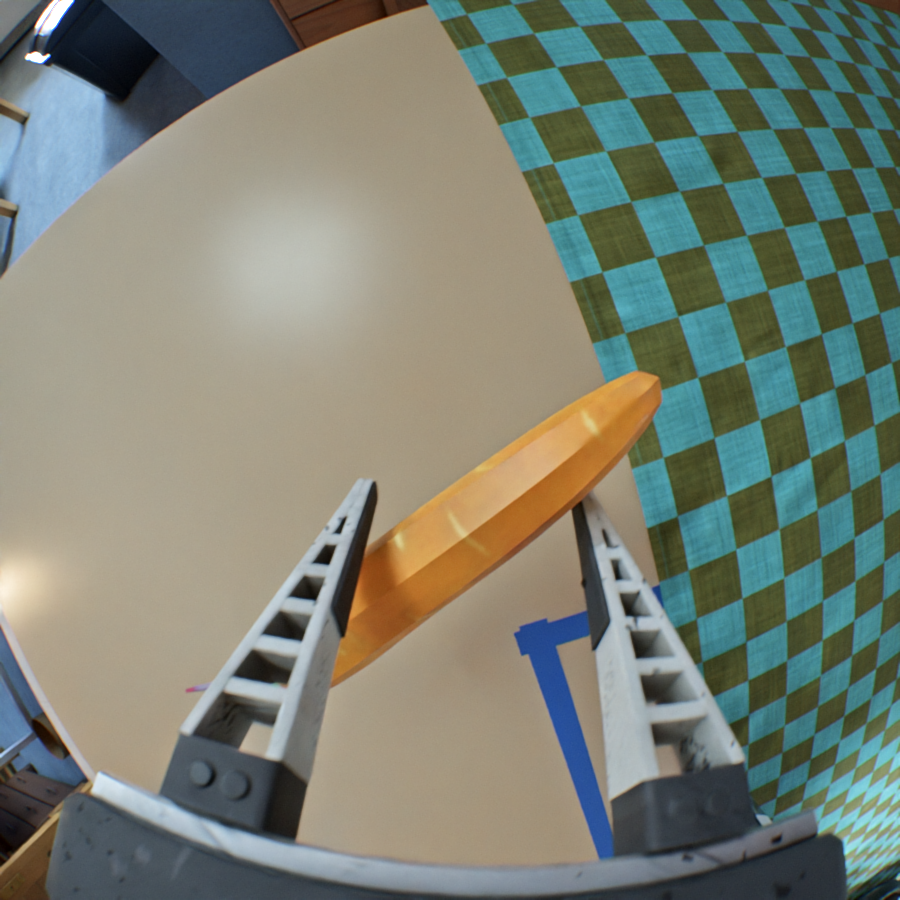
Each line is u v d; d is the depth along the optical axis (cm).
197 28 46.3
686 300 18.6
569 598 20.9
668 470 19.6
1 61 108.6
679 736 6.4
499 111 18.3
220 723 6.2
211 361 21.4
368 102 19.0
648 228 18.4
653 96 17.3
